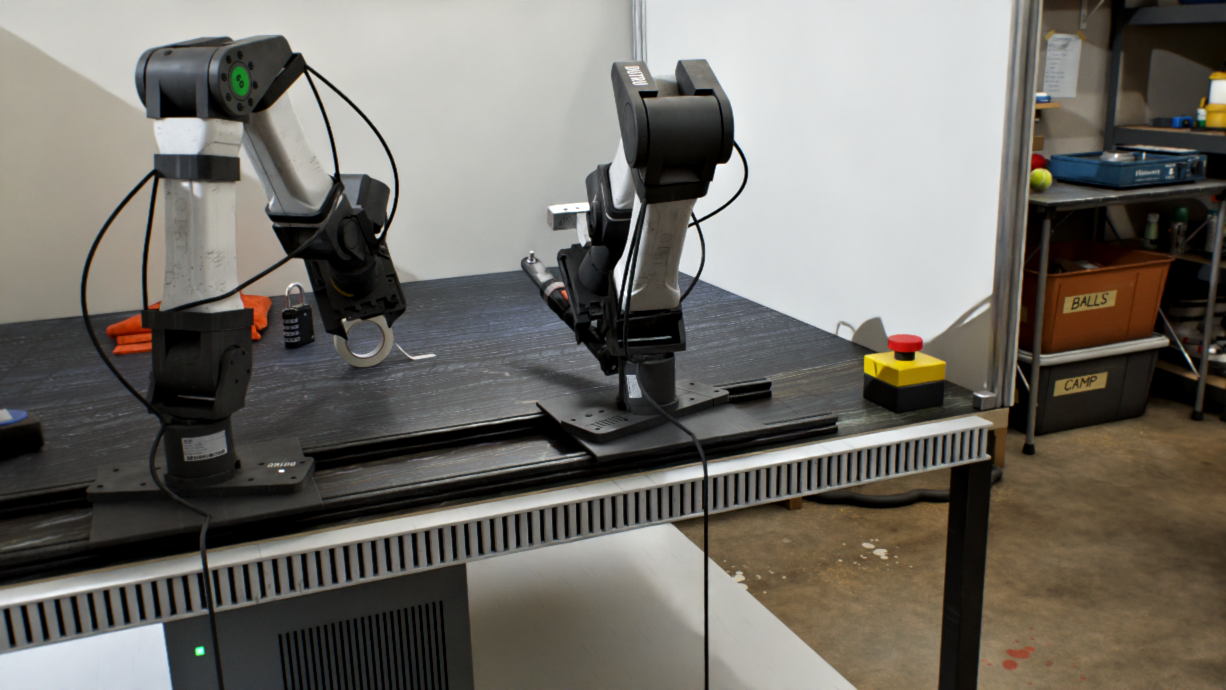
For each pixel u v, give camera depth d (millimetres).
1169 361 3706
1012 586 2454
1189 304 3601
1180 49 3802
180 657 1447
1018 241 1256
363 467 1174
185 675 1455
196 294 1022
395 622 1550
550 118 2114
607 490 1105
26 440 1237
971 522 1343
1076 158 3266
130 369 1561
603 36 2115
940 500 2892
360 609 1526
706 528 1116
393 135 2011
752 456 1184
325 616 1509
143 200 1880
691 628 1869
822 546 2671
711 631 1858
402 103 2004
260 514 999
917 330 1455
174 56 1009
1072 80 3659
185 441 1027
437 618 1573
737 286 1906
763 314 1772
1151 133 3557
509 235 2138
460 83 2034
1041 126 3657
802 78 1637
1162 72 3796
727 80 1850
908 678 2116
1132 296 3345
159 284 1921
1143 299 3368
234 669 1478
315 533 1026
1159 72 3791
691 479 1129
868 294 1548
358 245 1250
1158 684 2075
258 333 1722
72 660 1822
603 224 1235
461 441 1229
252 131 1109
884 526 2770
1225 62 3441
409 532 1027
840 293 1613
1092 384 3368
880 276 1517
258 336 1701
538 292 1971
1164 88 3816
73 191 1837
